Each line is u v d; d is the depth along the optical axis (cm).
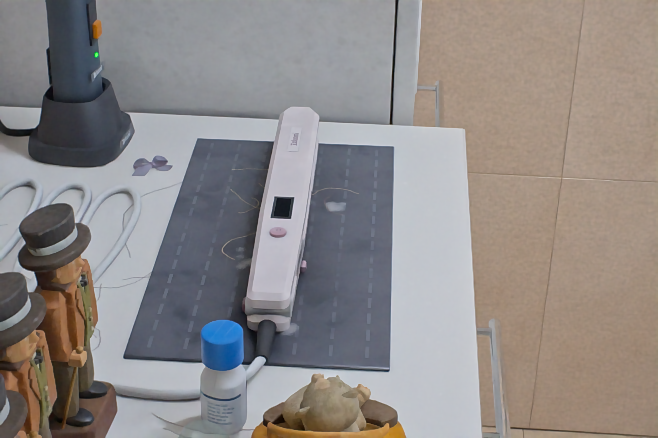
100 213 88.6
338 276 81.2
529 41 164.1
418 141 99.9
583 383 191.3
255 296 74.0
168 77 102.7
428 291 80.4
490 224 178.4
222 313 77.2
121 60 102.3
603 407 193.3
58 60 92.7
